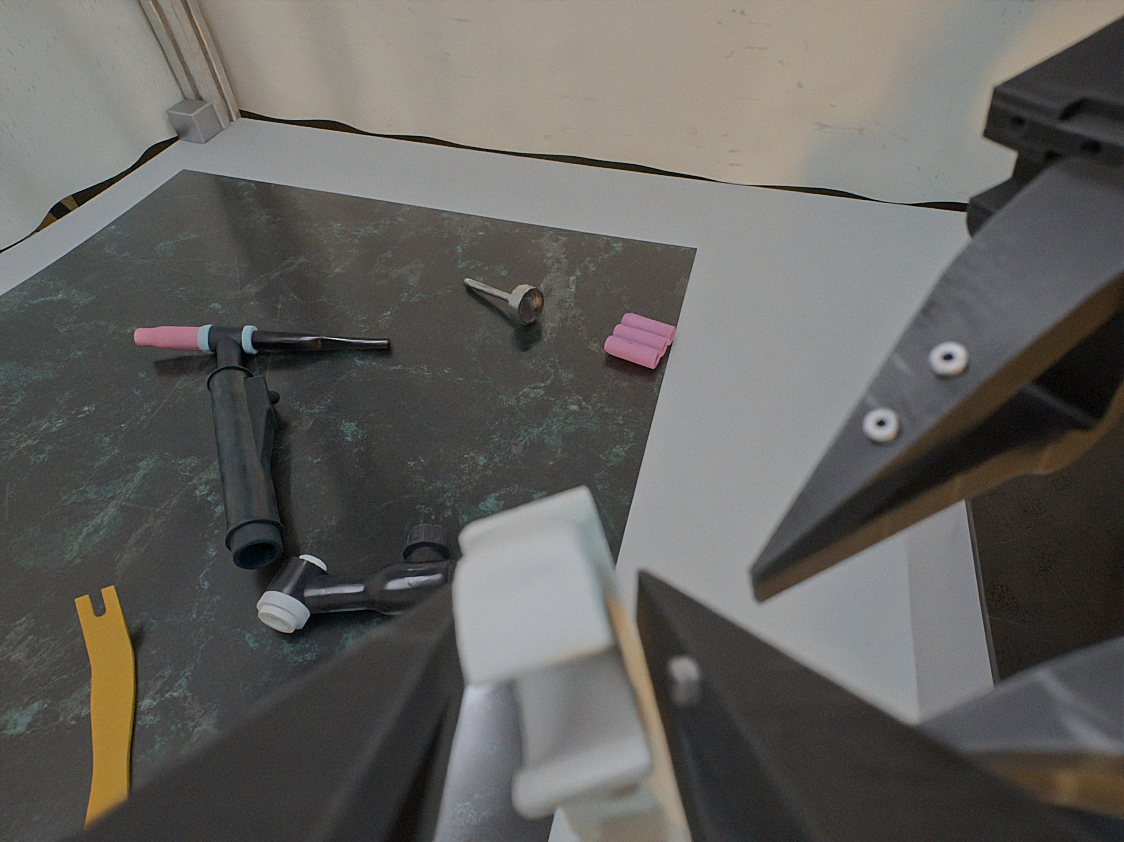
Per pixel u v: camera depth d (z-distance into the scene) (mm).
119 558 471
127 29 803
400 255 710
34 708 408
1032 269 100
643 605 98
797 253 712
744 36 697
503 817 365
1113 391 121
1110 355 117
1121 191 99
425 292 668
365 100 864
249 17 834
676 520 490
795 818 51
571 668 94
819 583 458
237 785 54
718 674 70
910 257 706
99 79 792
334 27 812
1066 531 454
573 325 635
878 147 744
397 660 74
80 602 424
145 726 398
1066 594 424
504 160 847
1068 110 128
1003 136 140
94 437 543
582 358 605
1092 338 118
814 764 56
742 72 721
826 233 736
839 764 56
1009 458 118
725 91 741
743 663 72
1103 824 349
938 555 472
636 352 587
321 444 538
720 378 588
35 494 507
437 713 80
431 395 574
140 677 416
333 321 638
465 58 792
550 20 749
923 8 651
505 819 364
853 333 627
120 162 819
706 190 797
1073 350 123
